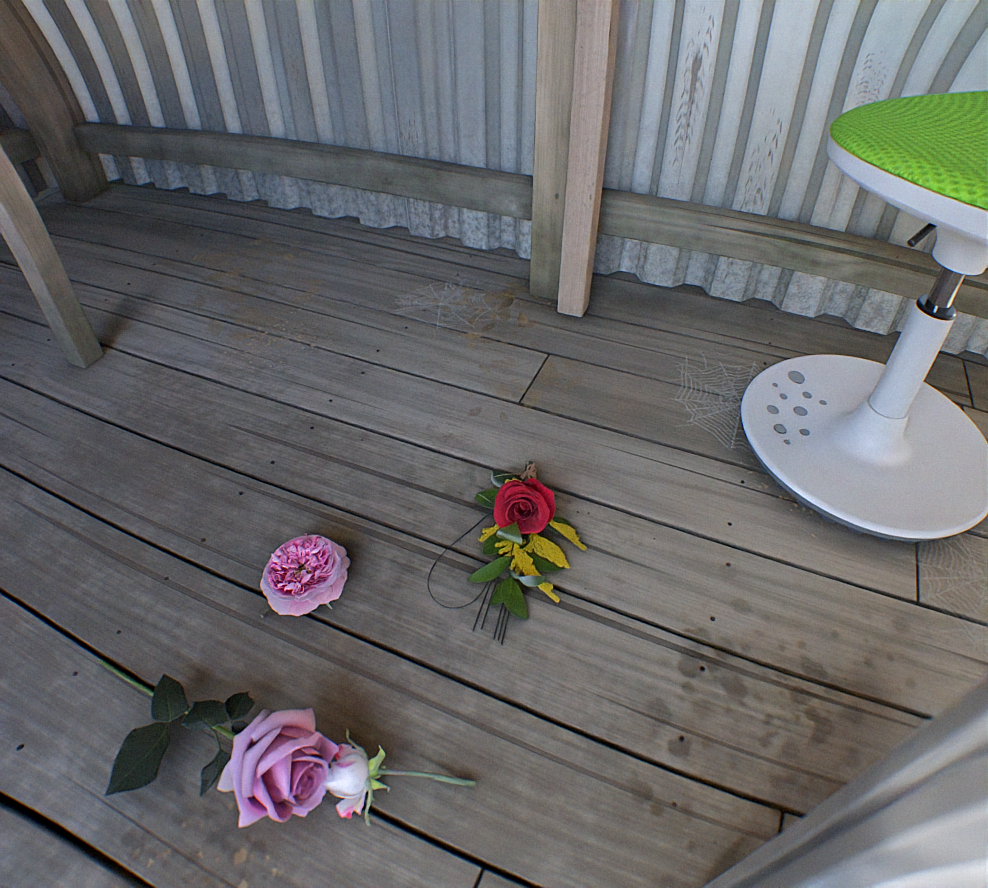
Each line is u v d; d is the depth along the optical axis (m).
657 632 0.662
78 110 1.429
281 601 0.669
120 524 0.770
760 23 0.825
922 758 0.213
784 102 0.866
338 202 1.337
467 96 1.057
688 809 0.534
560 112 0.920
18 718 0.586
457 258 1.263
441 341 1.053
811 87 0.856
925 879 0.233
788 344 1.040
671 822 0.527
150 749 0.543
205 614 0.678
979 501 0.746
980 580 0.697
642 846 0.513
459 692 0.615
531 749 0.576
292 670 0.632
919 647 0.640
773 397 0.898
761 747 0.573
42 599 0.685
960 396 0.944
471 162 1.136
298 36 1.099
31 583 0.701
